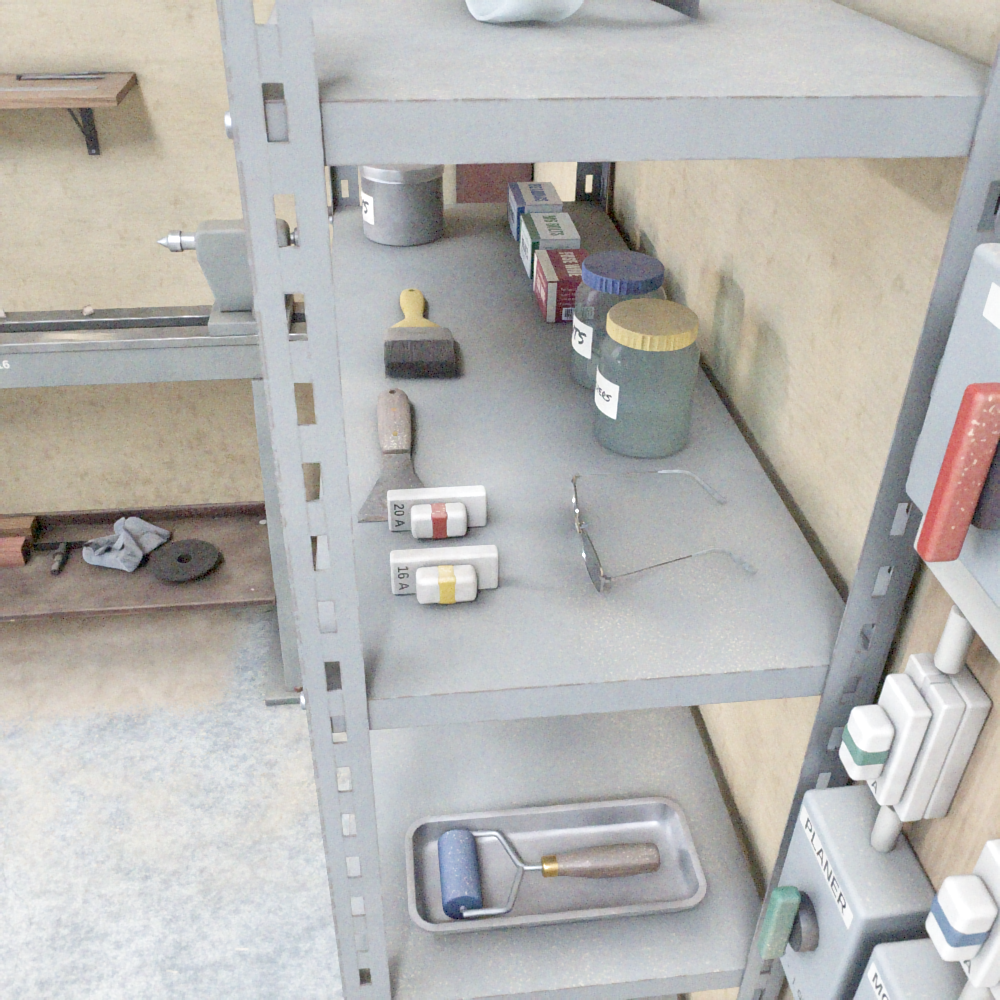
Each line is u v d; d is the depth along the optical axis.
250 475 2.797
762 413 0.943
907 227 0.666
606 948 0.935
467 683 0.685
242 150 0.463
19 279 2.414
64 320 2.076
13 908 1.965
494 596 0.760
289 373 0.529
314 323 0.515
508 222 1.437
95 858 2.062
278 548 2.257
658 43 0.581
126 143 2.270
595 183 1.509
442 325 1.151
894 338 0.691
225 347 2.044
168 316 2.099
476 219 1.445
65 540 2.465
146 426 2.674
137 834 2.112
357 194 1.477
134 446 2.703
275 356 0.522
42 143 2.248
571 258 1.188
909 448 0.605
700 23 0.638
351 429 0.957
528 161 0.484
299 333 2.043
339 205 1.482
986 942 0.502
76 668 2.502
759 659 0.709
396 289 1.233
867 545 0.644
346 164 0.474
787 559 0.804
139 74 2.193
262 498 2.844
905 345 0.677
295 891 2.009
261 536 2.493
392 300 1.206
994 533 0.461
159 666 2.513
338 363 0.529
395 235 1.342
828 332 0.794
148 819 2.144
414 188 1.310
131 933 1.927
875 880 0.638
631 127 0.481
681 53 0.558
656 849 0.988
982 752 0.576
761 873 1.008
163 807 2.170
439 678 0.688
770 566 0.796
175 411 2.660
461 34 0.592
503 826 1.025
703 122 0.483
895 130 0.496
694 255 1.120
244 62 0.442
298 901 1.991
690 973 0.916
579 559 0.799
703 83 0.498
